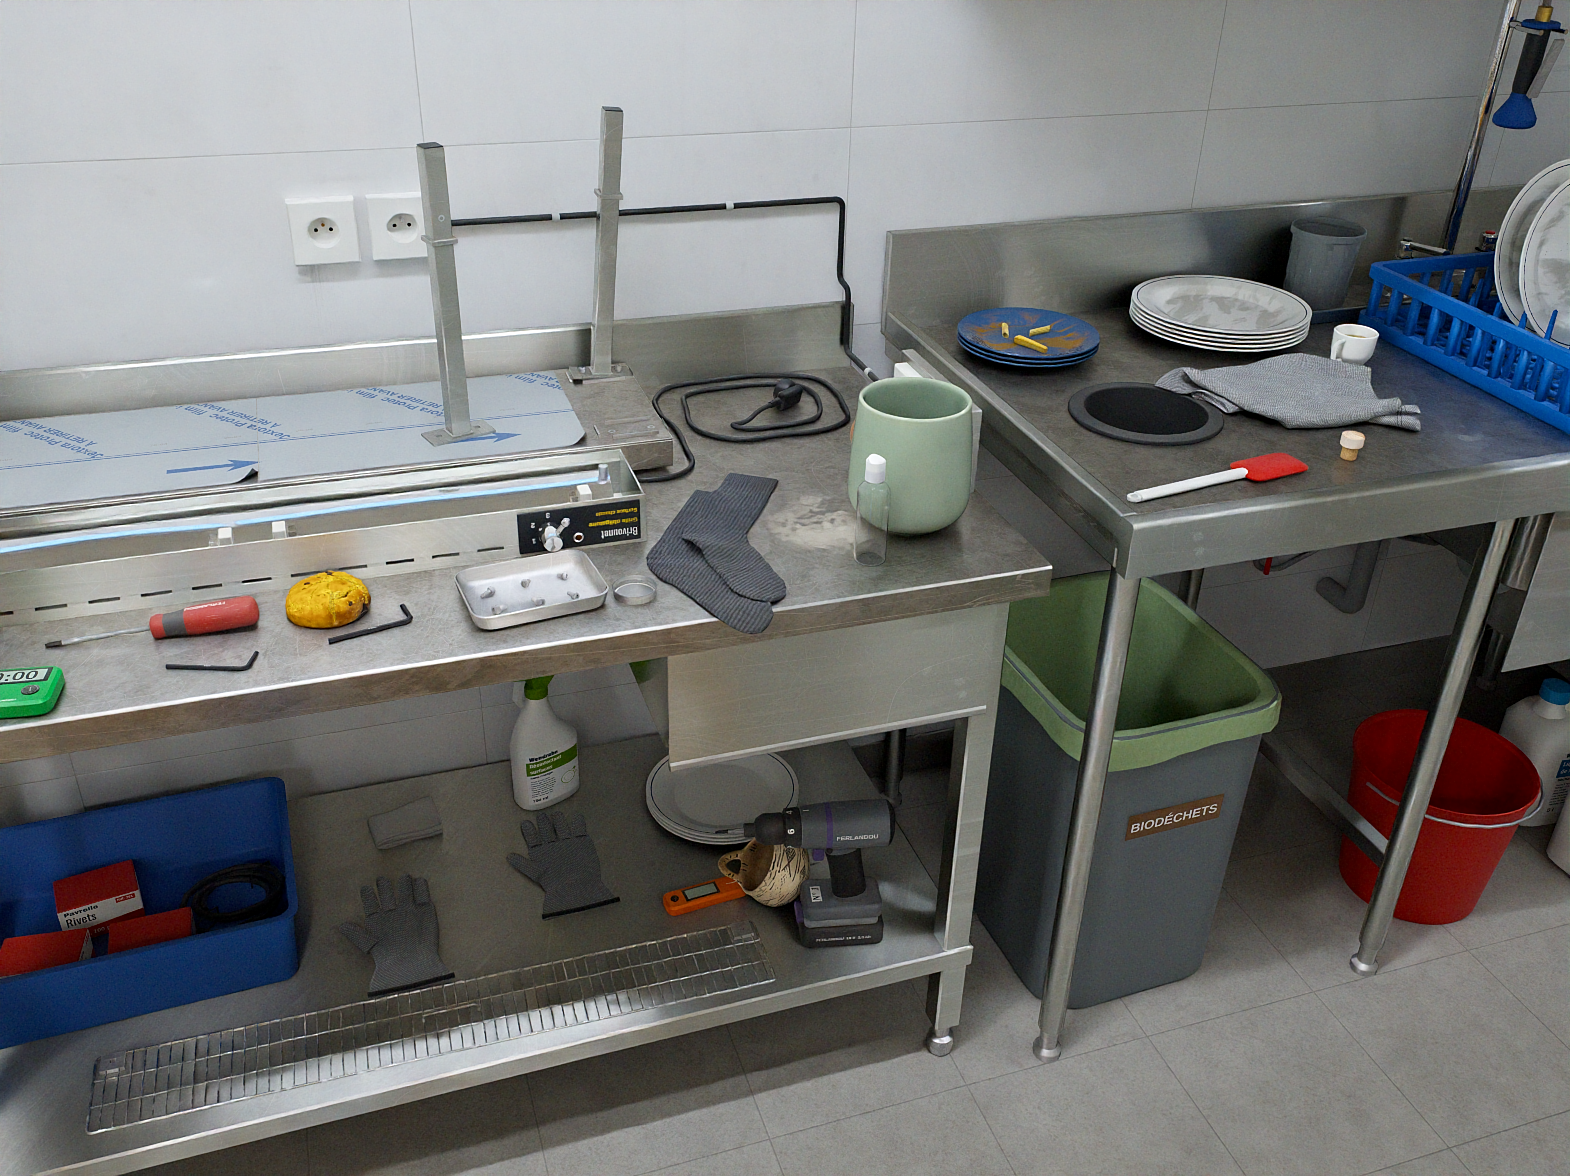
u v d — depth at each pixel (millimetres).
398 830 2114
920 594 1594
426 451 1744
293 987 1873
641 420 1846
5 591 1442
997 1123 1982
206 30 1705
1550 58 2131
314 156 1812
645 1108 1986
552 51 1846
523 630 1484
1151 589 2247
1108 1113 2003
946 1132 1967
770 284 2106
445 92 1826
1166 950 2172
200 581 1505
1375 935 2209
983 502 1778
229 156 1779
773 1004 1894
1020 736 2070
